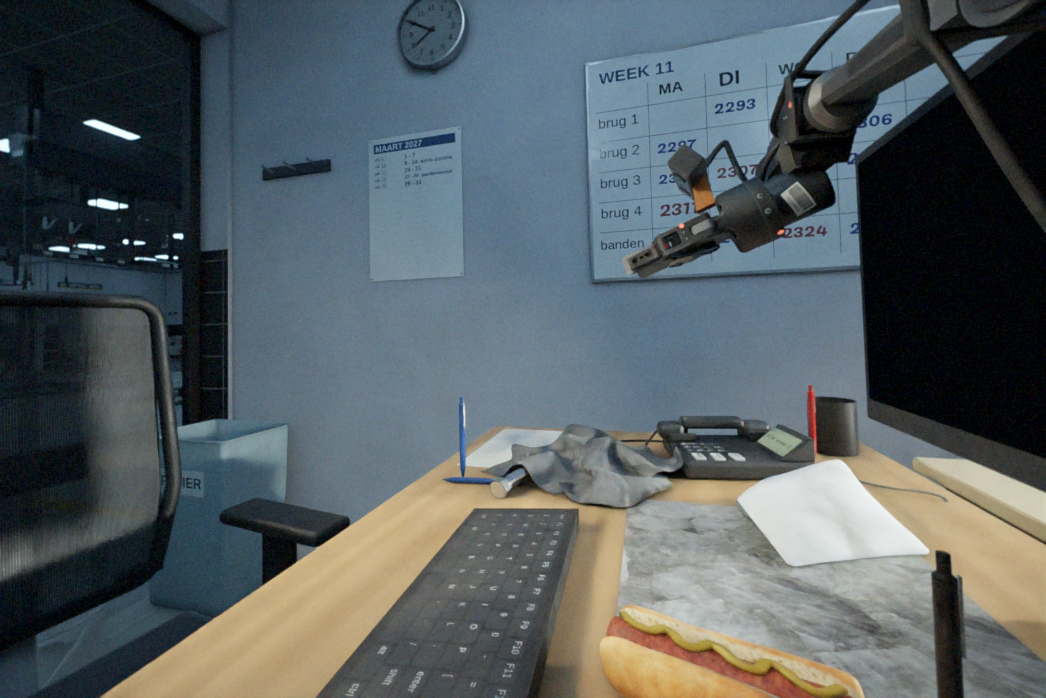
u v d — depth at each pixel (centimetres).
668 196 150.5
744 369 143.8
